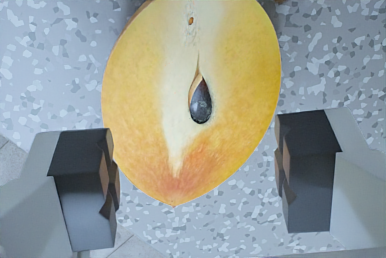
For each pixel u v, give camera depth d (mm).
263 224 224
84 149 101
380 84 198
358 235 97
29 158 100
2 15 165
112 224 105
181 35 149
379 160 91
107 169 107
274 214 222
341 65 191
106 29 172
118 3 168
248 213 219
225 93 160
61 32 170
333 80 194
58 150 102
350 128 101
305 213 102
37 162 99
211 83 157
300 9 178
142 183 171
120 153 165
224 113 163
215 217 218
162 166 169
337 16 182
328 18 182
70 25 169
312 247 235
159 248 222
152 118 160
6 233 87
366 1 181
